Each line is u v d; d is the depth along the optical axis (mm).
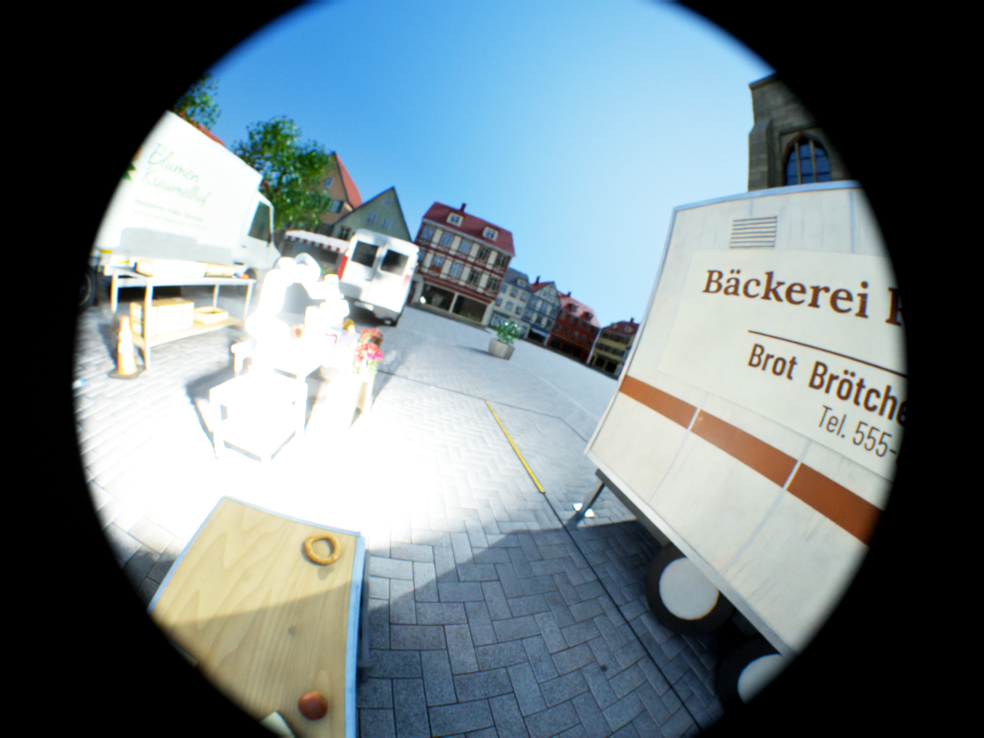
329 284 1317
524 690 471
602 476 1726
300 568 463
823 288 477
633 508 1371
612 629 779
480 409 3356
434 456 1920
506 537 1329
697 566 764
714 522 799
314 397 1944
